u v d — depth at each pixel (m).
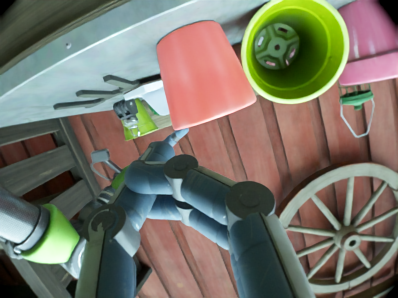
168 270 0.973
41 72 0.175
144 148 0.837
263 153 0.794
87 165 0.824
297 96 0.243
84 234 0.083
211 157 0.810
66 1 0.191
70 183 0.882
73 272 0.252
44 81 0.197
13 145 0.852
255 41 0.308
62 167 0.711
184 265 0.959
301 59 0.292
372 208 0.844
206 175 0.085
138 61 0.264
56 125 0.741
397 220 0.797
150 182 0.093
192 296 1.012
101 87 0.327
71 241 0.249
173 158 0.097
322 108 0.735
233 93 0.202
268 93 0.244
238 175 0.843
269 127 0.784
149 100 0.442
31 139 0.839
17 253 0.225
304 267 0.948
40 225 0.225
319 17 0.212
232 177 0.826
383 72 0.263
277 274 0.053
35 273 0.464
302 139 0.770
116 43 0.181
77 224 0.299
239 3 0.184
